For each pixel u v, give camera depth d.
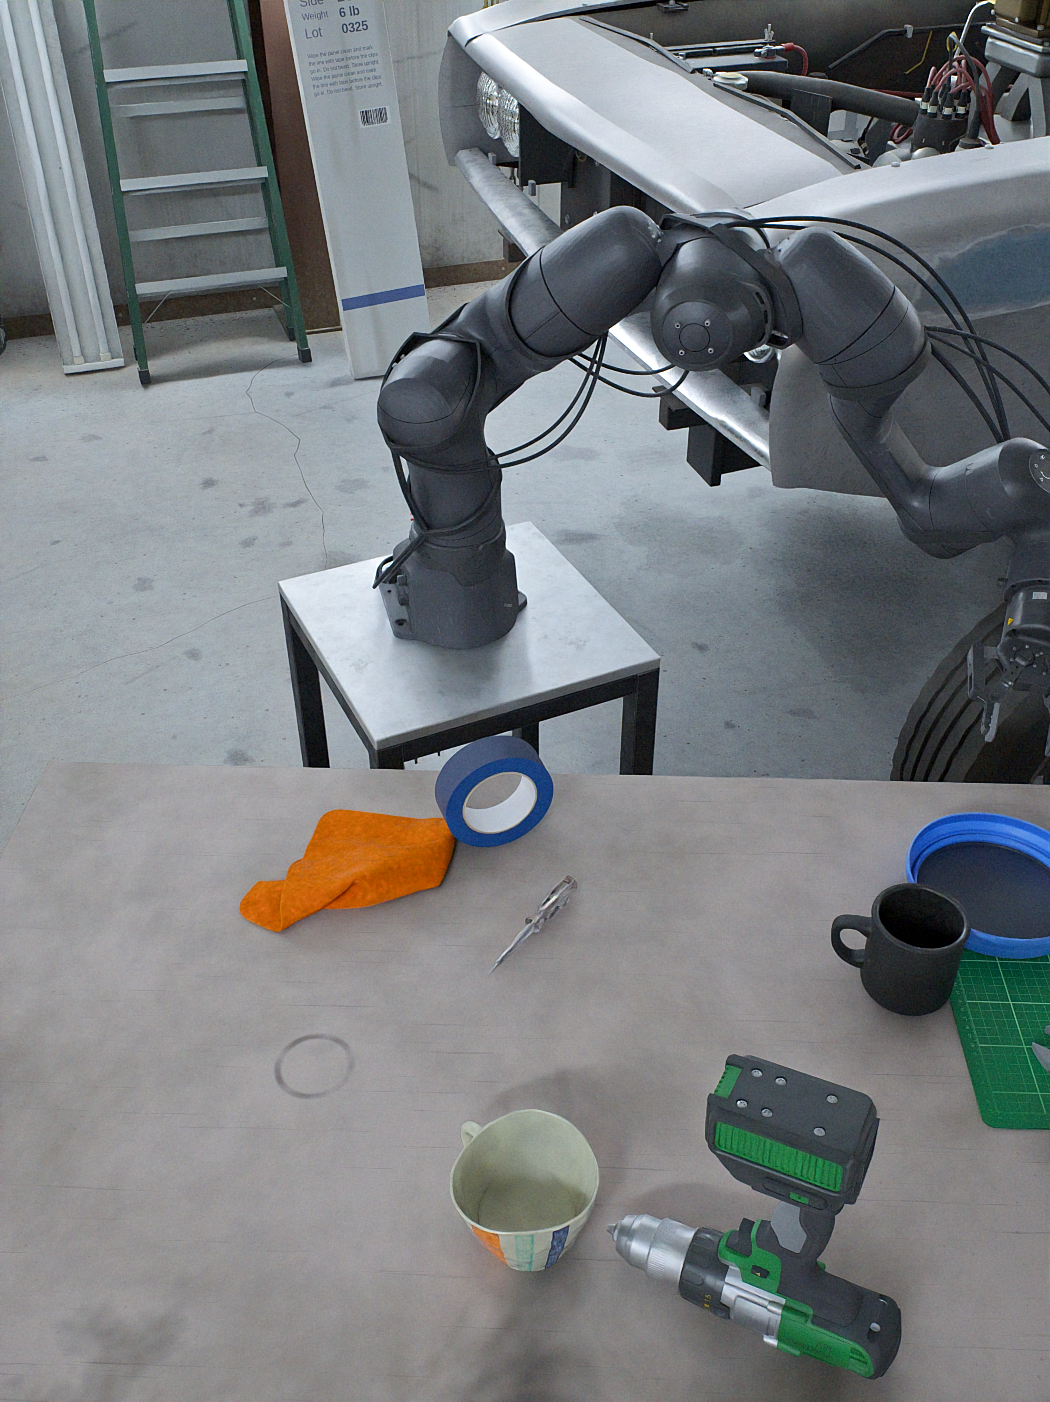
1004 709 2.034
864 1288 0.966
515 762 1.350
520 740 1.382
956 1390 0.961
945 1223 1.065
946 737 2.121
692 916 1.329
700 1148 1.120
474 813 1.412
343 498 3.650
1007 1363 0.977
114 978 1.267
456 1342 0.990
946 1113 1.147
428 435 1.465
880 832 1.425
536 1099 1.159
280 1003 1.243
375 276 4.123
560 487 3.697
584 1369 0.974
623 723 1.766
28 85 4.004
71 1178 1.098
